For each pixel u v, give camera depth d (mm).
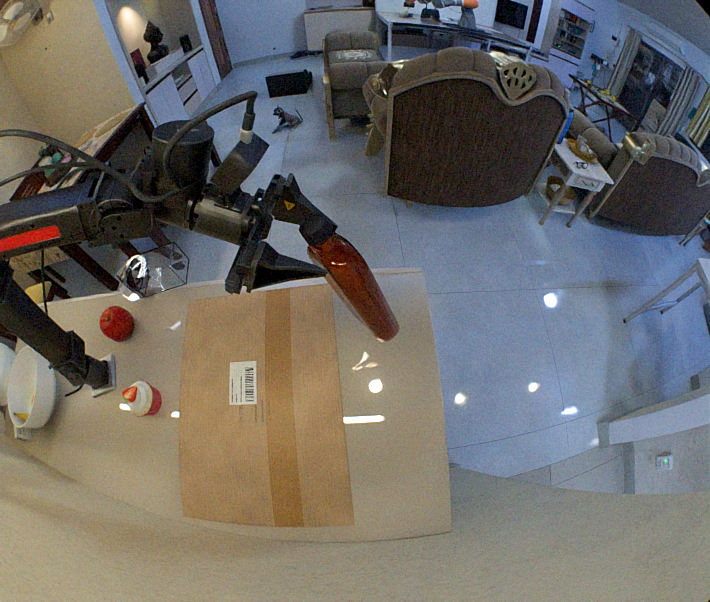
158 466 392
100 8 629
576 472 1011
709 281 592
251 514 360
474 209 1766
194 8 1834
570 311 1409
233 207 258
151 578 149
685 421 497
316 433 418
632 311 1371
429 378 451
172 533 290
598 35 2066
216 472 390
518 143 1091
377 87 1046
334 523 354
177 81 2160
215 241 1744
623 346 1275
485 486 597
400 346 477
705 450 387
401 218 1741
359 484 384
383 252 1631
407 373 457
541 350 1324
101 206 196
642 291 1432
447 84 868
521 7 2239
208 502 366
